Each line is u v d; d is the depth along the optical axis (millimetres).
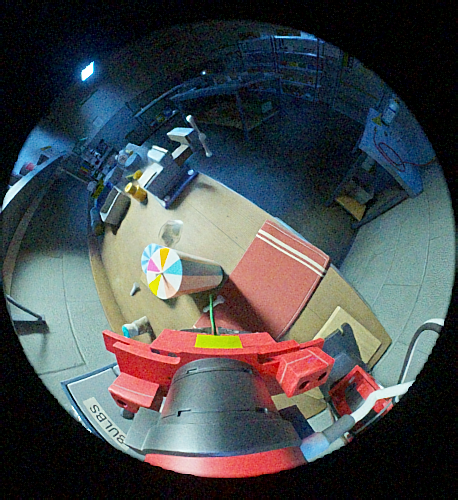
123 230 426
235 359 54
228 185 1380
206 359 52
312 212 1082
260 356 65
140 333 261
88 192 666
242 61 945
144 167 488
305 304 223
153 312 316
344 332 166
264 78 642
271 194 1227
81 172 649
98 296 320
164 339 73
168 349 61
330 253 970
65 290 203
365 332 150
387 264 329
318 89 979
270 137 1389
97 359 156
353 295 194
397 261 263
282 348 69
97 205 475
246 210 299
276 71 959
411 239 196
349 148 1033
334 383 98
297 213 1122
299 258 245
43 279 128
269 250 266
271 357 61
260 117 1284
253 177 1319
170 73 1179
